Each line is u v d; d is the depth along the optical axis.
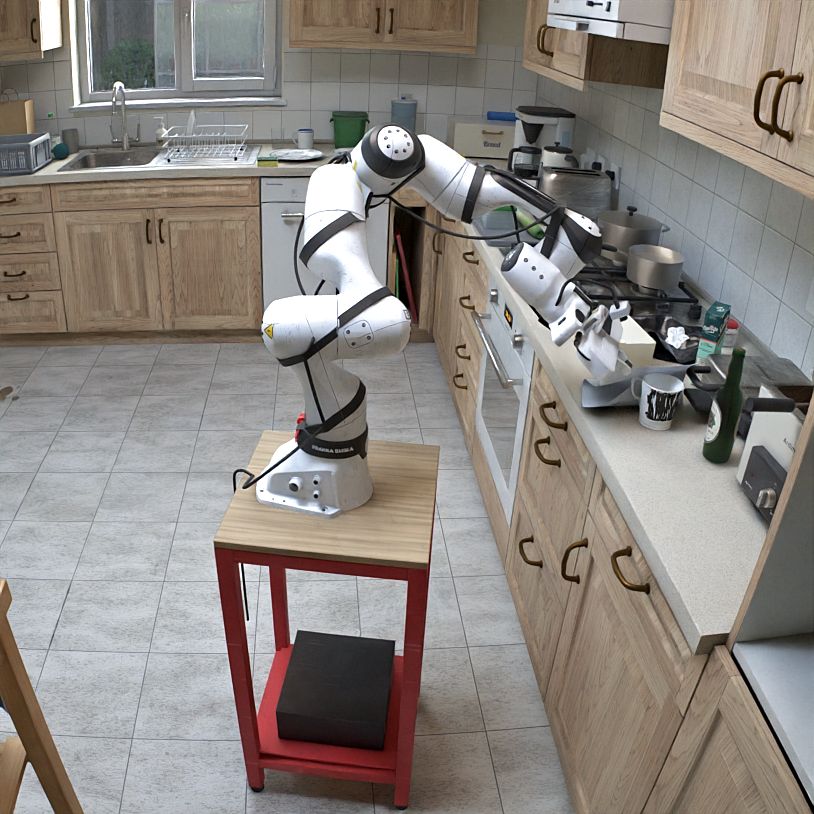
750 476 1.261
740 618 1.000
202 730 1.878
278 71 3.839
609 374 1.411
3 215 3.352
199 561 2.452
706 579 1.128
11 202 3.333
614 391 1.634
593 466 1.555
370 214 3.575
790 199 1.724
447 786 1.782
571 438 1.701
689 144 2.241
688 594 1.098
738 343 1.928
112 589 2.303
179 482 2.822
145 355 3.721
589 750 1.539
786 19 1.158
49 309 3.615
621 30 1.606
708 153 2.125
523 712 1.994
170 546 2.505
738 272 1.999
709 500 1.311
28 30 3.159
